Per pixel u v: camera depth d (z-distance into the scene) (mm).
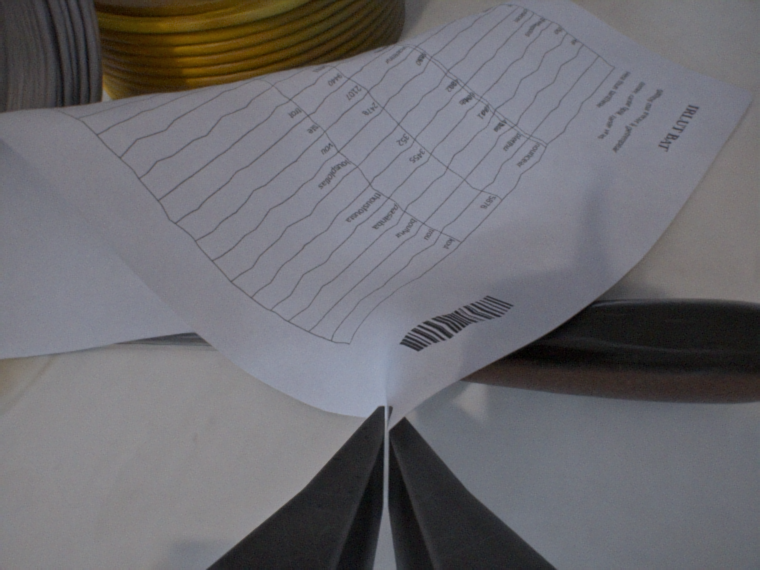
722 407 152
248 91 185
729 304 140
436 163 203
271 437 159
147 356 177
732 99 216
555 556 136
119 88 229
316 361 158
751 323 136
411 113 204
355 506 82
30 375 177
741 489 140
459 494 85
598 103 217
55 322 178
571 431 152
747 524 136
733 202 190
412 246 187
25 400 172
